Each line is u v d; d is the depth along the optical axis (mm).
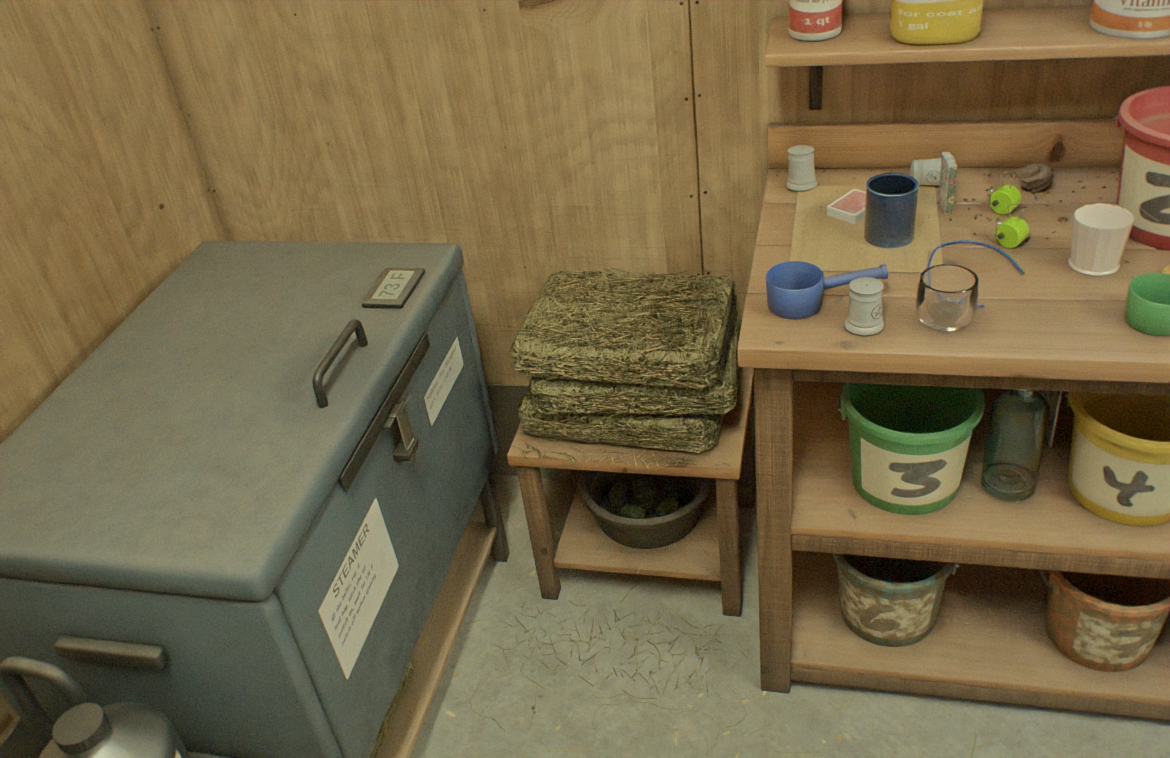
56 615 1566
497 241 2390
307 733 1613
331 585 1623
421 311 1924
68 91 2012
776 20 1946
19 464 1664
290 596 1503
